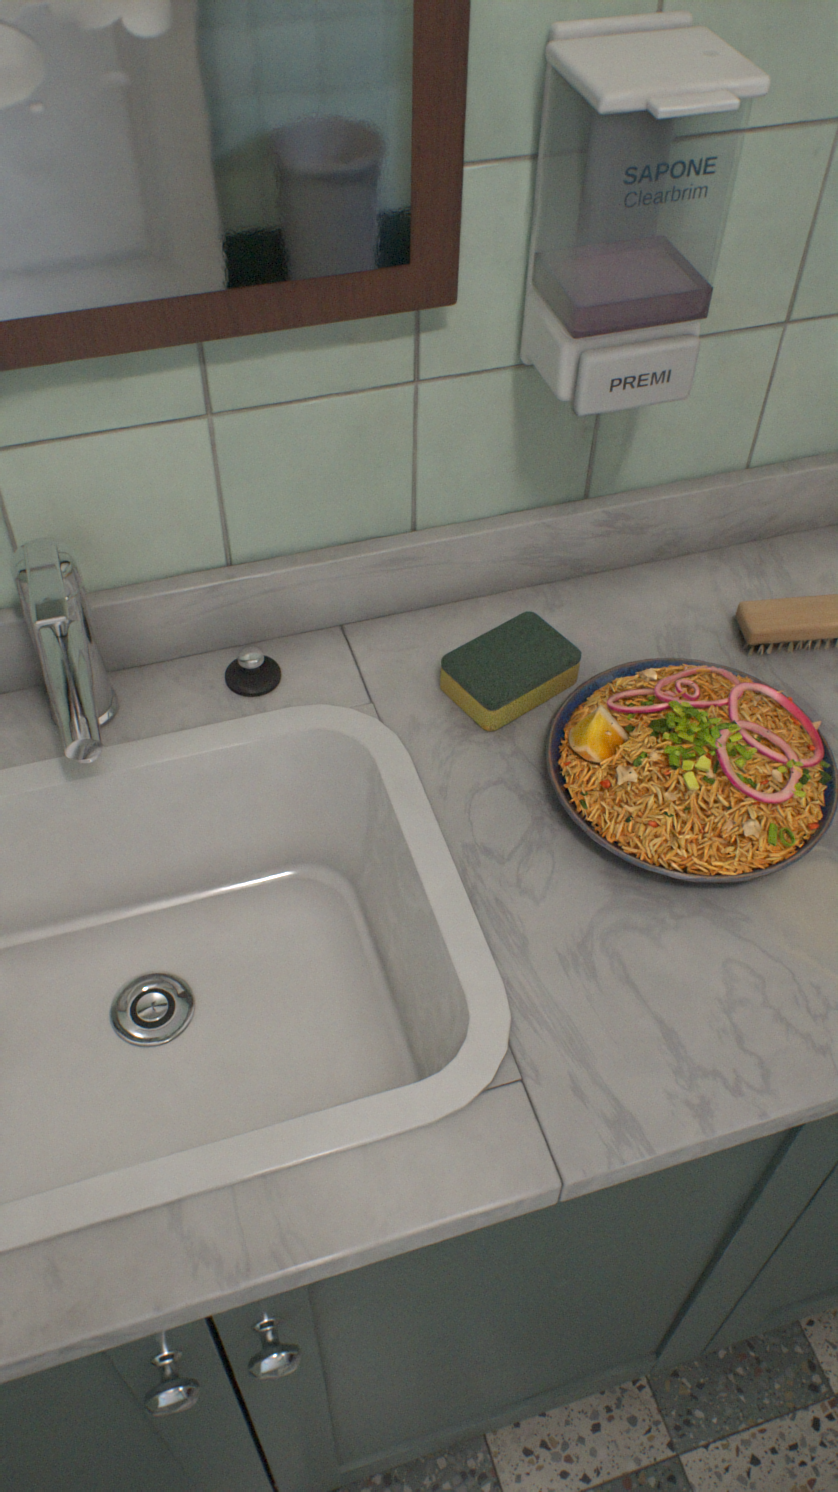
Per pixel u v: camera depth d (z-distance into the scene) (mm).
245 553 925
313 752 917
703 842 806
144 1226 663
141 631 921
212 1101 854
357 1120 702
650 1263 985
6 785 861
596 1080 725
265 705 923
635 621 993
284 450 867
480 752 896
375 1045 885
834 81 789
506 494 963
